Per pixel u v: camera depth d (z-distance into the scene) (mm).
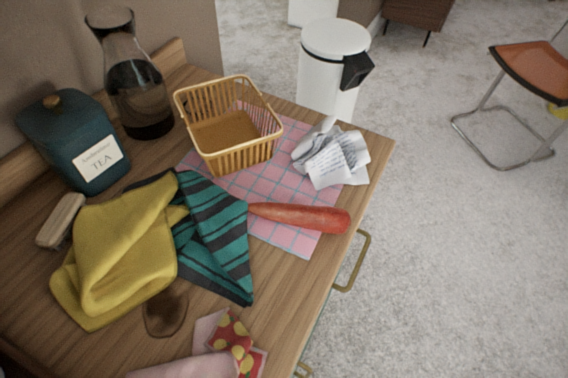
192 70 759
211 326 426
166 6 680
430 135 1959
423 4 2295
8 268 466
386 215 1612
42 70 513
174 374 382
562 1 3102
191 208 500
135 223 483
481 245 1532
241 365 387
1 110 484
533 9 2984
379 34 2631
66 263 464
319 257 493
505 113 2103
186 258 465
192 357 392
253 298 431
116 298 426
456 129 1976
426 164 1820
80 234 475
